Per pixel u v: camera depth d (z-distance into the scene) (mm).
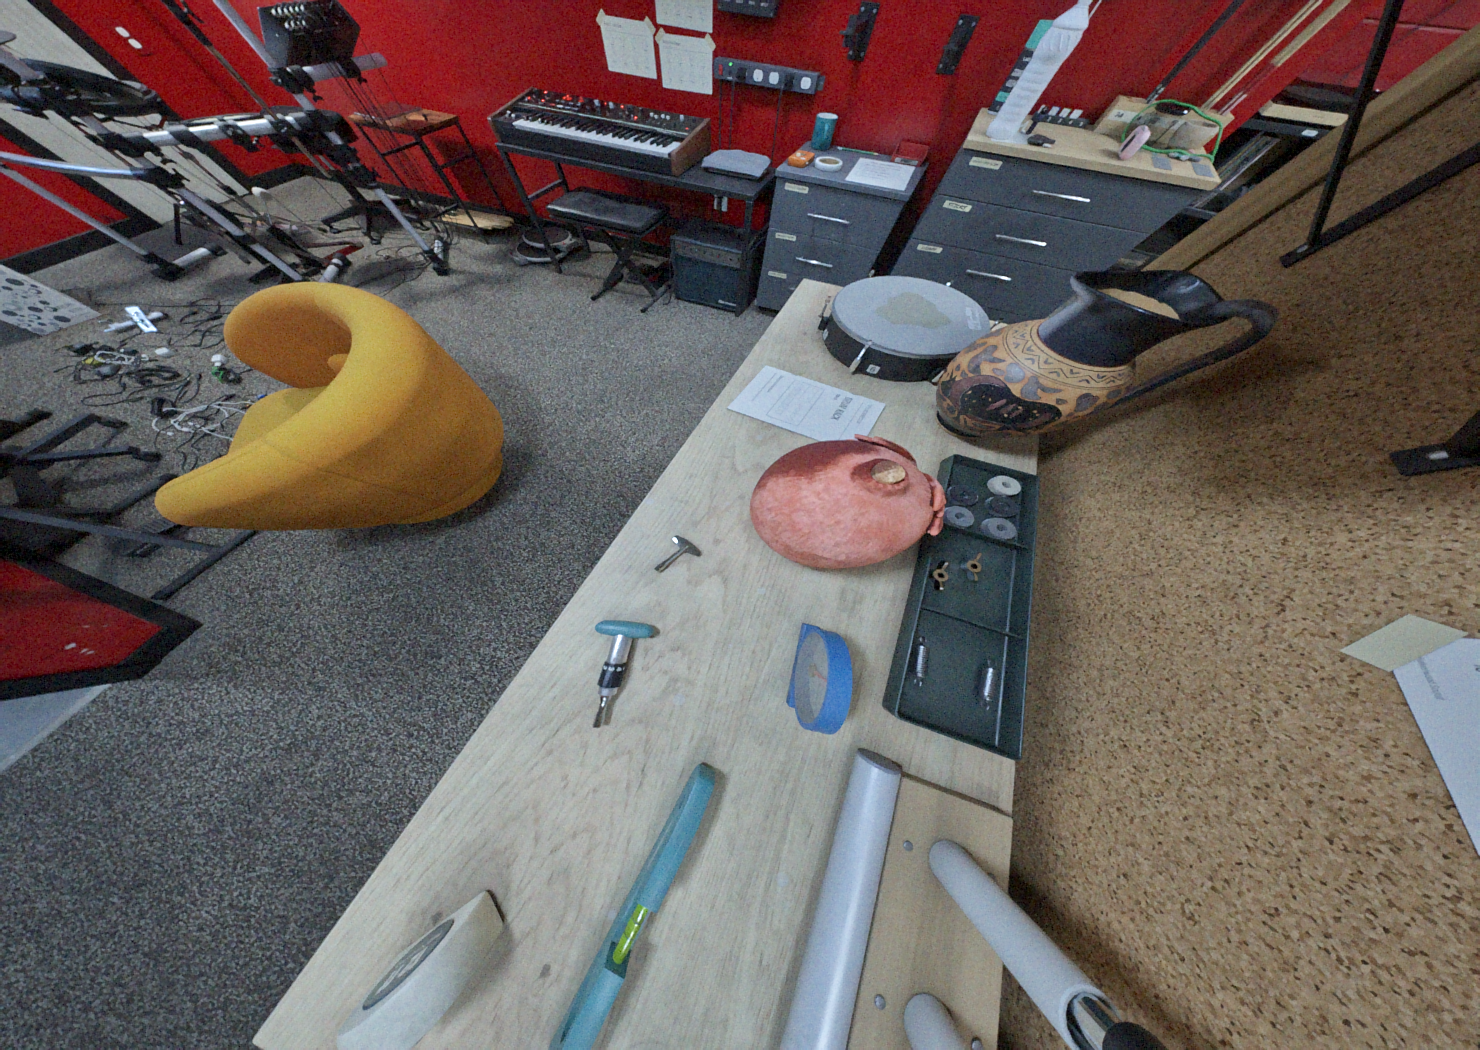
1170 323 273
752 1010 242
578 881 269
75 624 839
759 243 1543
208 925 734
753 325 1787
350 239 1943
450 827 280
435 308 1738
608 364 1601
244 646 986
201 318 1626
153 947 717
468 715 932
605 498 1266
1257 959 180
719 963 252
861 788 282
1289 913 178
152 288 1714
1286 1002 168
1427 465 204
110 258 1813
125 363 1455
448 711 934
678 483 445
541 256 1920
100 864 770
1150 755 253
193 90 1871
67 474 1216
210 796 832
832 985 228
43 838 785
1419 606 187
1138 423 394
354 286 1793
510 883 267
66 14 1540
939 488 287
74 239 1779
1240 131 1689
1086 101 1059
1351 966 159
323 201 2190
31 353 1476
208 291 1722
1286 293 321
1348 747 186
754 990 246
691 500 434
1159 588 298
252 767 861
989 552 415
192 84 1860
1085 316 310
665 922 260
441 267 1833
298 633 1009
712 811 292
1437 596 184
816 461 288
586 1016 213
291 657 979
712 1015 240
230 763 862
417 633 1023
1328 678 201
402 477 795
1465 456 194
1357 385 249
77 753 858
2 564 977
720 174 1320
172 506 622
